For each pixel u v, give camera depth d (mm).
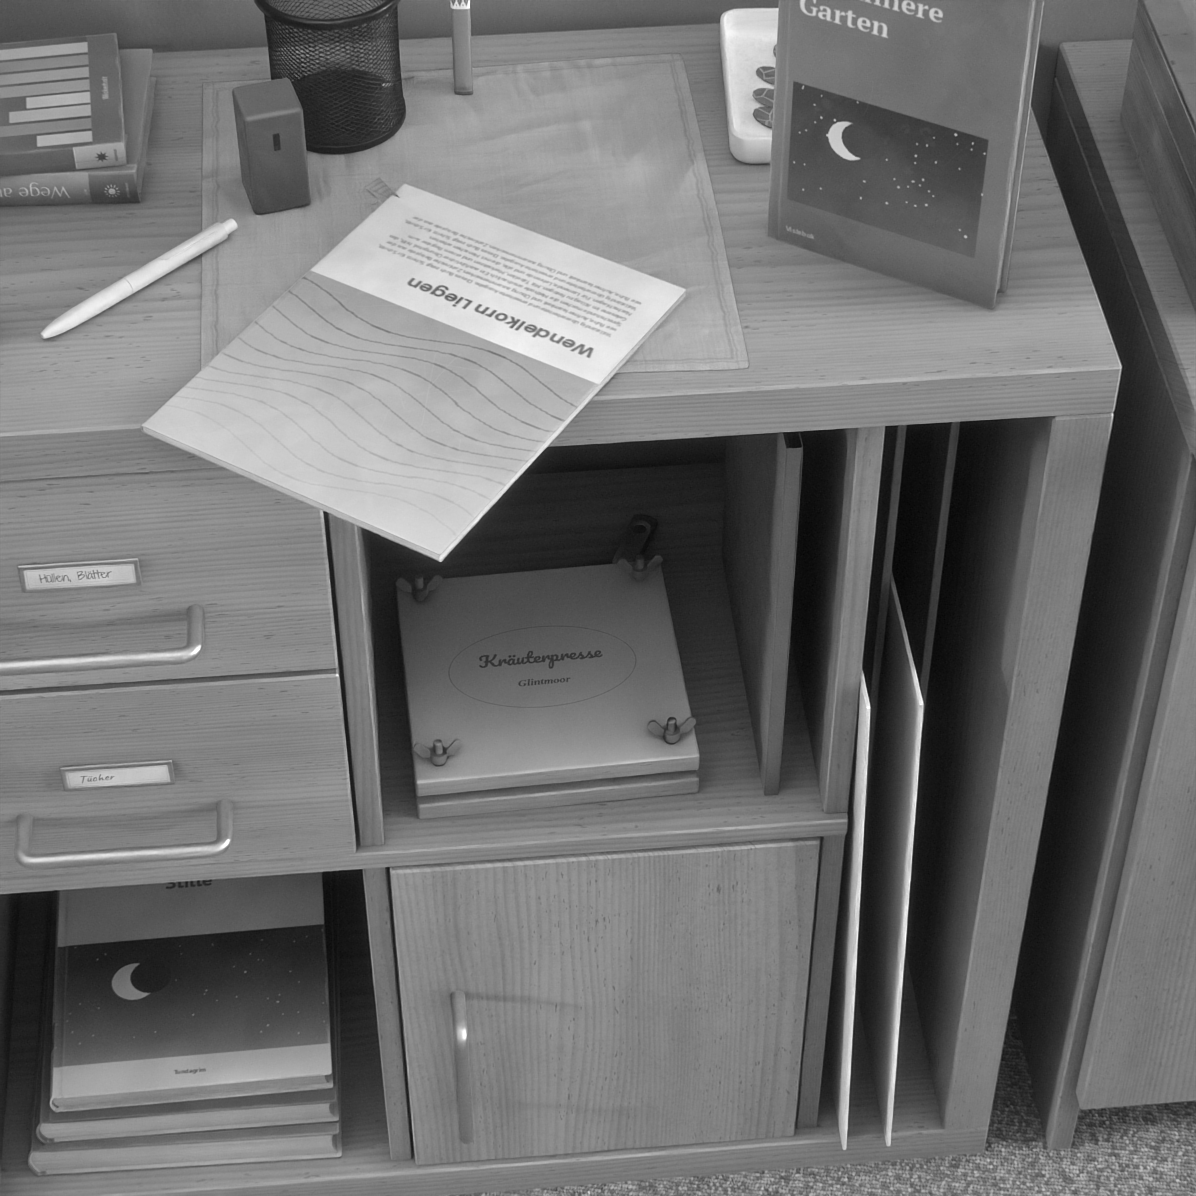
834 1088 2114
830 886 1901
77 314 1588
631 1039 1993
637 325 1586
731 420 1572
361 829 1813
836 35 1533
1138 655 1771
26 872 1800
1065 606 1707
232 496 1583
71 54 1720
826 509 1747
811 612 1845
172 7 1795
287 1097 2055
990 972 1969
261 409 1533
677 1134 2085
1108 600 1840
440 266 1624
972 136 1532
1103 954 1963
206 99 1754
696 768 1841
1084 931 1970
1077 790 1964
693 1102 2057
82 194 1668
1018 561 1713
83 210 1673
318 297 1603
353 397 1541
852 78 1547
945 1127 2105
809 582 1845
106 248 1647
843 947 1975
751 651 1876
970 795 1915
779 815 1846
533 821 1842
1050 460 1617
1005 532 1745
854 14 1518
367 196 1680
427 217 1658
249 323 1595
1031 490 1664
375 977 1926
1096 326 1596
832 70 1550
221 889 2171
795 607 1923
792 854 1860
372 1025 2178
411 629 1915
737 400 1561
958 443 1877
